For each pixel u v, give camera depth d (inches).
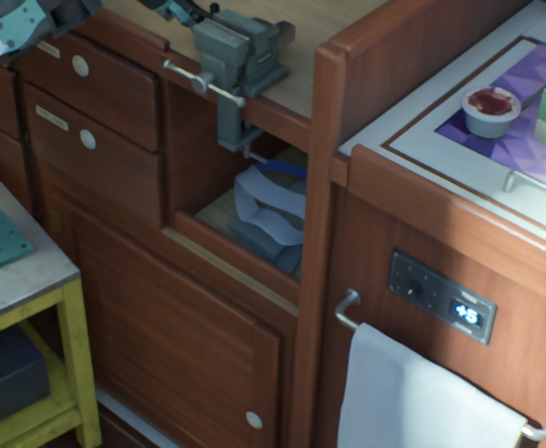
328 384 61.34
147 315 72.59
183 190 65.17
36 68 66.08
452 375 51.49
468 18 56.24
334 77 47.47
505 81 55.58
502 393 51.88
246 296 64.66
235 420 72.04
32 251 69.47
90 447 79.58
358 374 55.19
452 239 47.85
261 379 66.85
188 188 65.50
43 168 73.20
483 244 46.73
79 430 78.80
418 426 54.04
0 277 67.73
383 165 48.48
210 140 65.05
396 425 55.34
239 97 51.90
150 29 59.84
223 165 67.45
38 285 67.31
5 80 69.31
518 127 52.59
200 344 70.10
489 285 48.78
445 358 53.39
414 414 53.53
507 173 48.40
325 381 61.39
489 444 51.25
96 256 73.32
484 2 56.94
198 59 57.70
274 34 54.84
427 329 53.19
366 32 48.27
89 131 65.68
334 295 56.78
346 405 57.60
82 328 71.68
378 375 54.18
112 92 61.94
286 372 65.83
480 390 52.85
